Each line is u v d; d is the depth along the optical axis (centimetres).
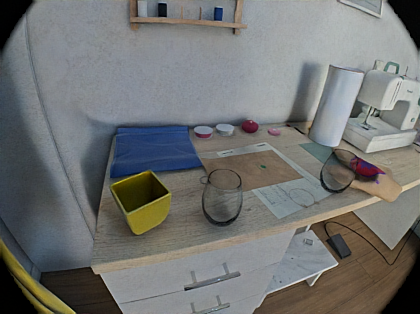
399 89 62.7
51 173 69.8
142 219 34.4
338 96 65.8
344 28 76.3
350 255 116.8
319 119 73.5
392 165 66.1
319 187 53.8
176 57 65.1
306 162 64.3
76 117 65.1
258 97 81.9
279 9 65.9
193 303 53.5
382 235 125.7
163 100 71.2
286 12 67.0
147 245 36.5
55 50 53.2
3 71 48.5
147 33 58.9
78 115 64.9
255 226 41.8
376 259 113.4
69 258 94.9
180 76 68.7
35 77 54.8
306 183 55.0
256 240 44.8
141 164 54.7
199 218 42.7
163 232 39.2
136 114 70.9
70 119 64.7
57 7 47.6
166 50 63.1
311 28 72.7
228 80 74.5
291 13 67.7
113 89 64.4
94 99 64.0
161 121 75.1
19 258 78.8
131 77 64.2
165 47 62.6
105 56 58.6
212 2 59.4
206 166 57.3
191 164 57.0
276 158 64.9
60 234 85.4
